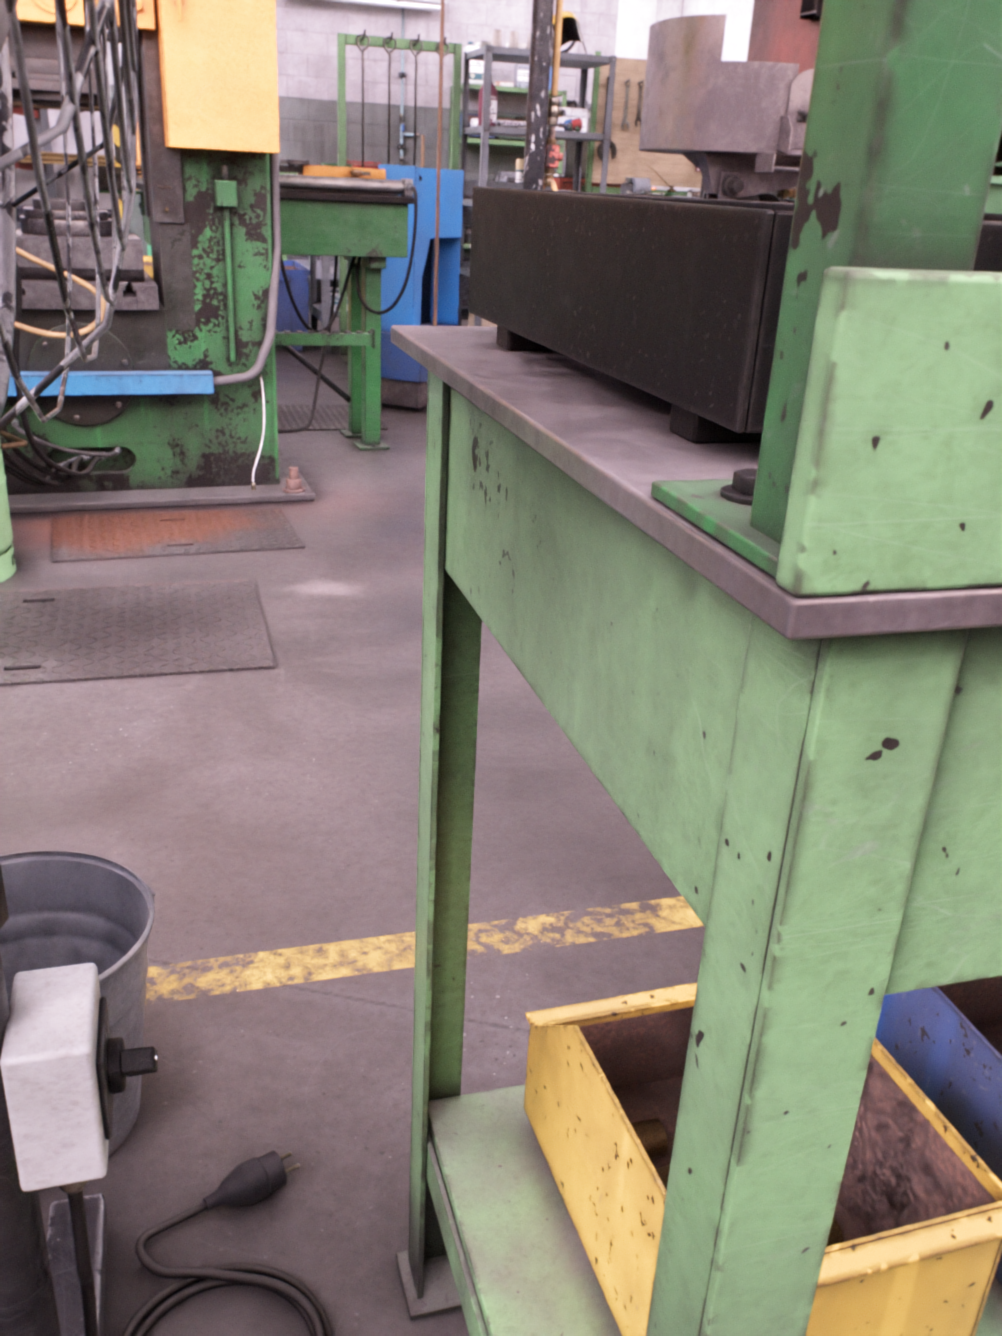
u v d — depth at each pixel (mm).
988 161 269
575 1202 879
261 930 1570
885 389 272
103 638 2479
